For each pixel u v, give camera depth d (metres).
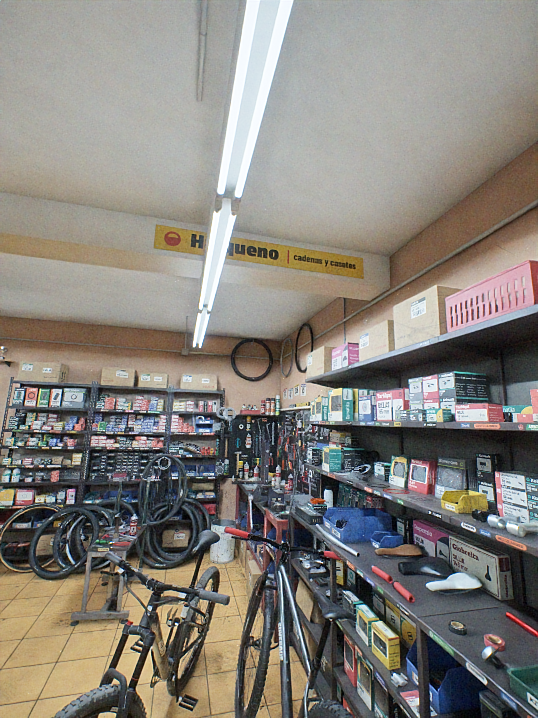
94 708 1.257
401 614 1.768
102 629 2.803
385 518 2.217
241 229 2.357
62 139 1.636
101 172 1.849
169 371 5.042
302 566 2.555
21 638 2.660
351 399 2.534
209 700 2.128
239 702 2.028
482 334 1.429
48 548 4.046
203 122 1.519
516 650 1.146
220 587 3.569
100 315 4.452
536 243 1.529
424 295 1.732
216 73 1.303
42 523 3.945
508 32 1.139
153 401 4.775
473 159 1.682
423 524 1.970
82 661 2.430
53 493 4.305
